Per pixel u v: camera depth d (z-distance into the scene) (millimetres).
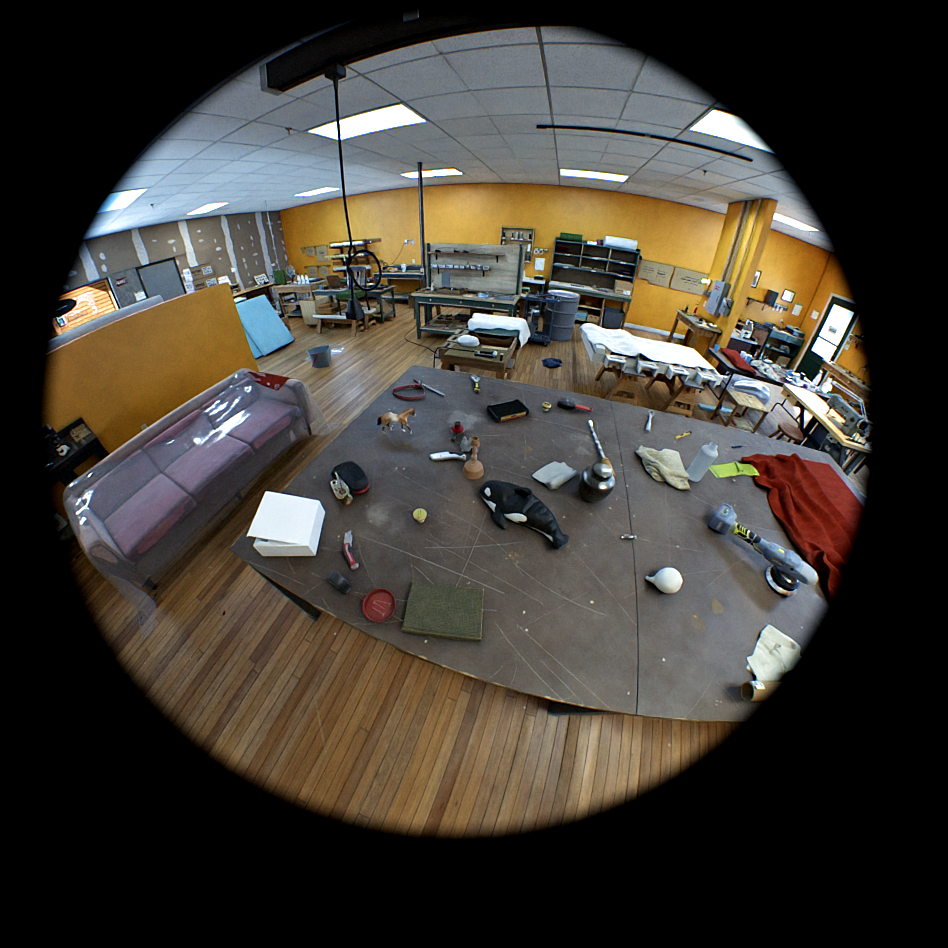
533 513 1000
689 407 2892
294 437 2541
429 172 4424
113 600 1209
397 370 4016
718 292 3553
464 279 4719
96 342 1670
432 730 1006
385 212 6446
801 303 4127
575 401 1769
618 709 534
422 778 827
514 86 1417
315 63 392
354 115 1834
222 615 1341
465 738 978
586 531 1012
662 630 688
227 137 1680
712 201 3436
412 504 1124
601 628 722
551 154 2995
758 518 974
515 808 714
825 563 671
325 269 7943
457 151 3145
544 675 631
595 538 985
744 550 863
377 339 5079
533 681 620
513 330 3429
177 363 2537
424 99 1656
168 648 1097
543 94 1486
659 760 781
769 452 1337
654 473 1222
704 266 4764
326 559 911
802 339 4210
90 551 944
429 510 1102
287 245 7854
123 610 1182
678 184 3116
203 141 1592
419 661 1280
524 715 1055
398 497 1151
